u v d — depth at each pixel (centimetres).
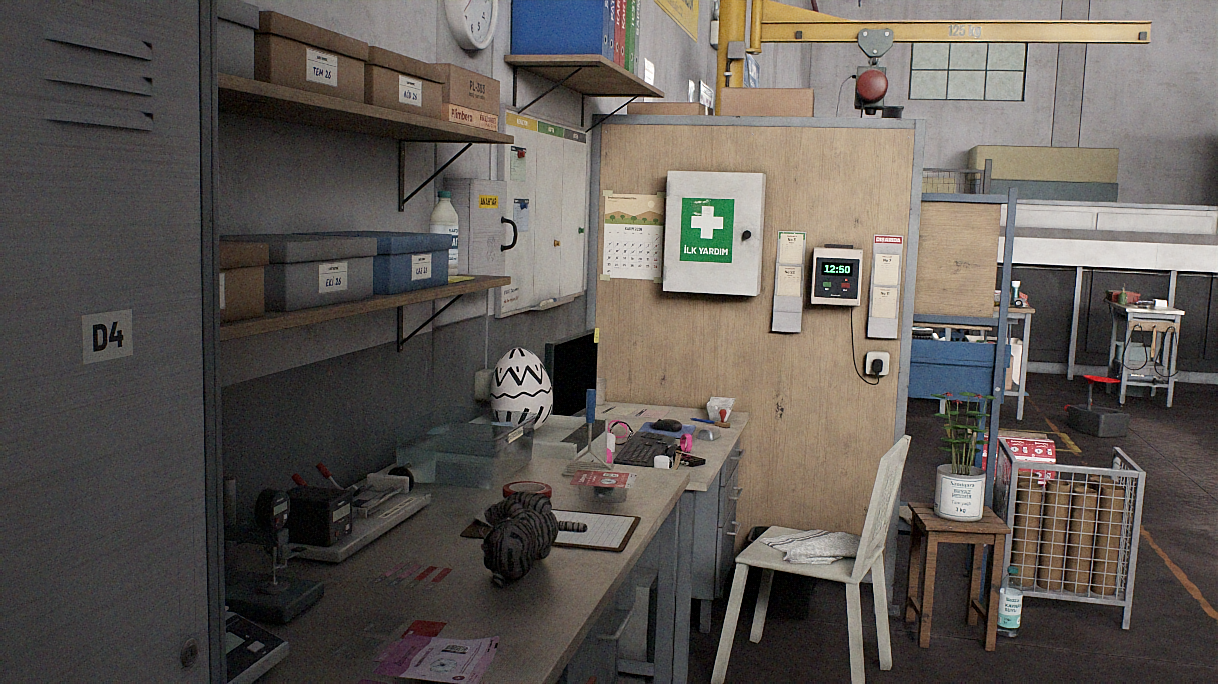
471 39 276.3
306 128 207.1
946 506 375.4
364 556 188.0
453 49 276.2
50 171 79.4
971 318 394.7
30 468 79.3
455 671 134.6
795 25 529.8
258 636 142.0
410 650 140.3
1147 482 624.0
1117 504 396.6
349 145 224.7
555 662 147.3
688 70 620.6
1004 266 389.4
